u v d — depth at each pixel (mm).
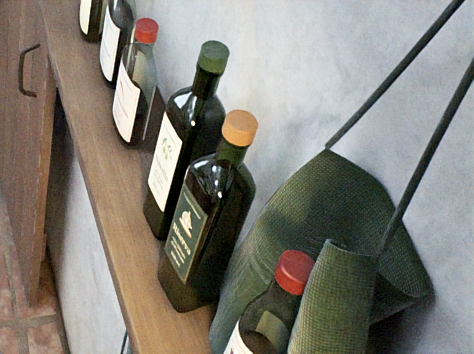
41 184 1740
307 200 619
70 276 1927
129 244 864
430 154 459
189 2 945
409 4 542
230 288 737
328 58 643
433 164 529
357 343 542
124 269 837
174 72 1017
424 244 545
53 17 1193
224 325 744
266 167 767
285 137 724
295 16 691
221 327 750
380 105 579
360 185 591
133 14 1029
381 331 604
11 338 2044
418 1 533
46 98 1546
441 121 449
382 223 584
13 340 2040
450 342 531
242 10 797
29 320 2093
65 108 1055
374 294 543
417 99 540
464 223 507
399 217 484
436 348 545
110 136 998
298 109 696
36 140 1686
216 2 862
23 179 1949
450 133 512
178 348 770
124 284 822
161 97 1068
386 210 578
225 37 844
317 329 547
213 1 870
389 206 574
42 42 1499
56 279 2154
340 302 531
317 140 668
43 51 1498
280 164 738
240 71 811
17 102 1919
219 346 757
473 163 495
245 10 790
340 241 626
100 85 1076
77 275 1831
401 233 564
